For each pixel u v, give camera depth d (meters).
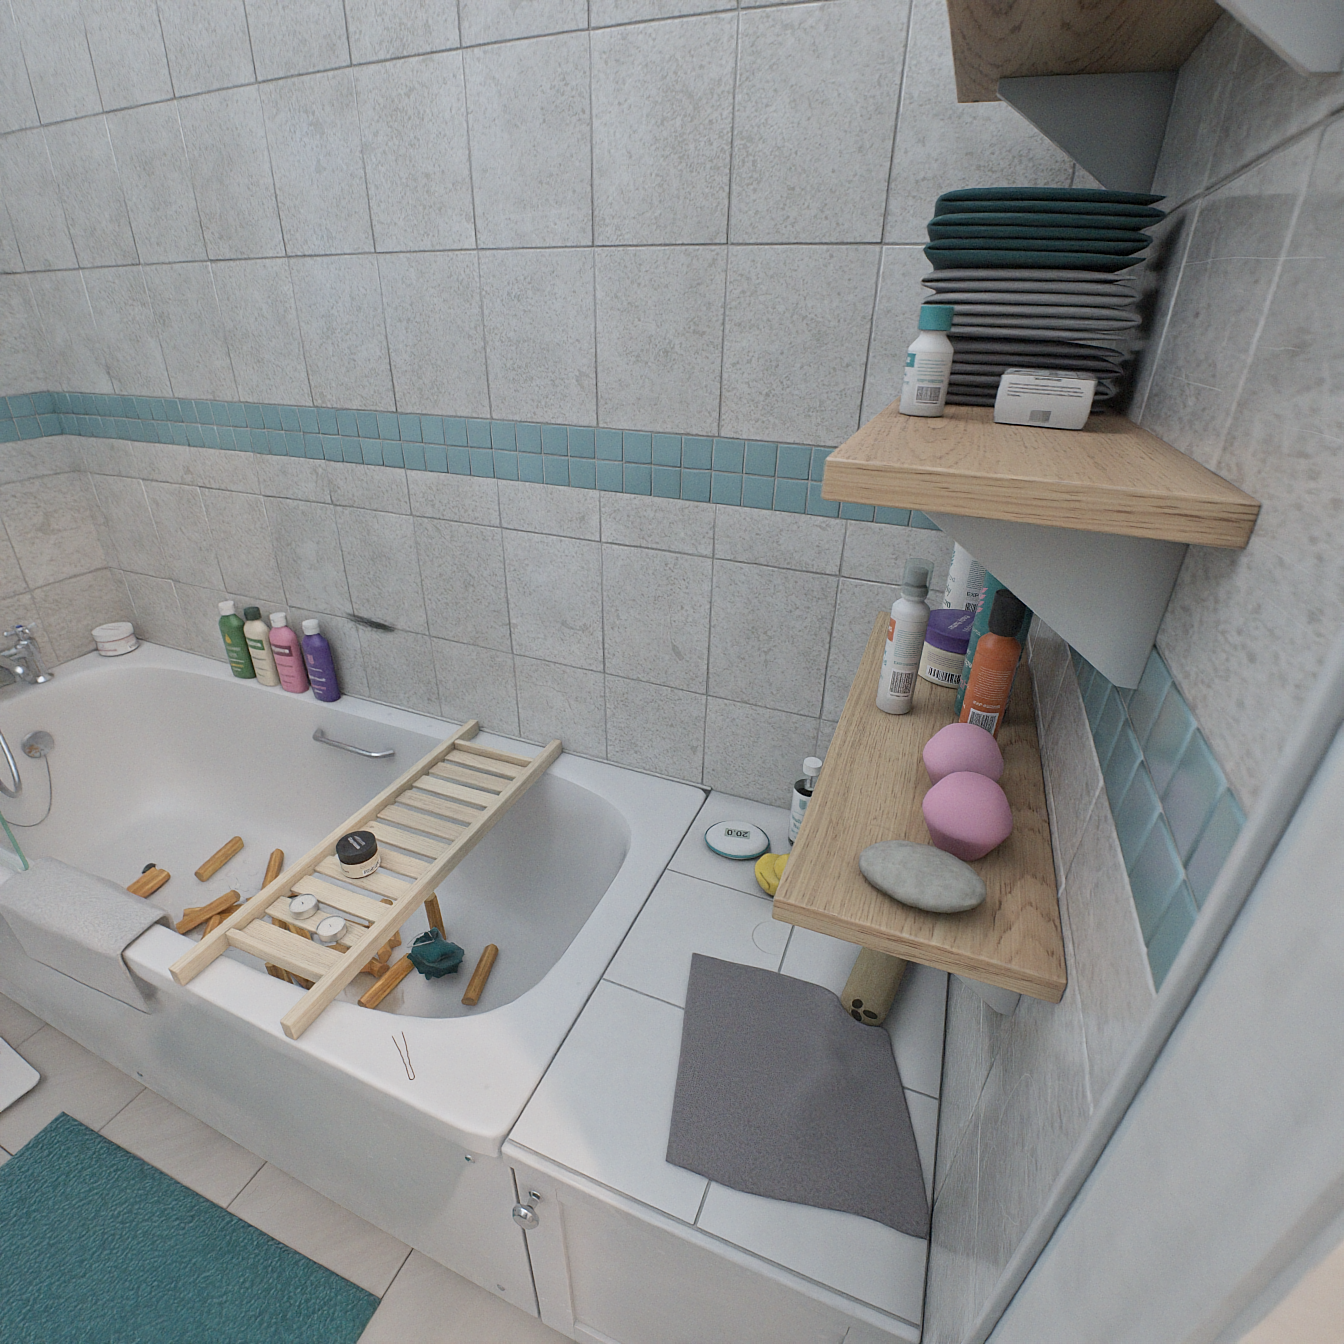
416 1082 0.793
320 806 1.694
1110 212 0.493
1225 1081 0.209
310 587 1.504
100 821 1.688
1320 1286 0.176
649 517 1.126
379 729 1.516
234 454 1.425
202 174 1.172
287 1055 0.853
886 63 0.769
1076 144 0.618
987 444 0.399
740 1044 0.842
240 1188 1.162
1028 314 0.539
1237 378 0.338
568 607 1.262
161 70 1.116
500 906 1.530
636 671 1.264
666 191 0.914
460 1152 0.804
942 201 0.524
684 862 1.134
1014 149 0.760
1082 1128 0.344
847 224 0.852
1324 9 0.265
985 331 0.555
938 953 0.449
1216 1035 0.220
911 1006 0.898
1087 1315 0.269
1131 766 0.390
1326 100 0.282
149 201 1.239
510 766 1.343
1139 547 0.375
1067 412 0.462
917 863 0.470
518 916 1.508
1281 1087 0.189
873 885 0.484
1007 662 0.589
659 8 0.827
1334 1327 0.181
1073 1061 0.381
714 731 1.254
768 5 0.787
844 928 0.470
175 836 1.731
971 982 0.543
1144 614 0.388
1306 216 0.287
